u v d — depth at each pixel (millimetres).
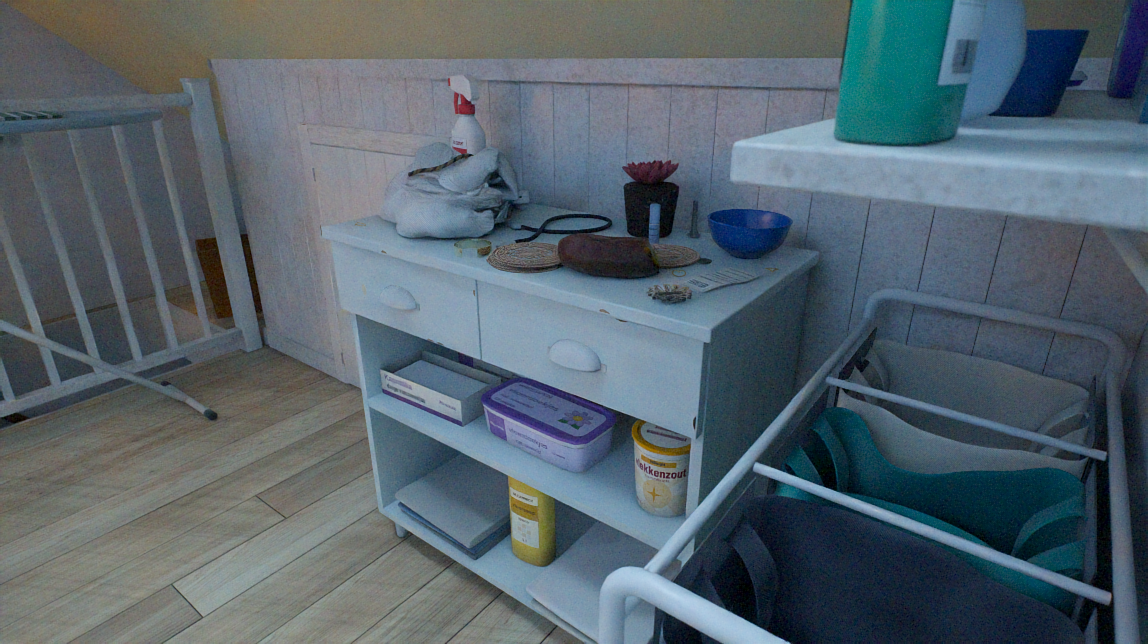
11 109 1722
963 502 721
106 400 2077
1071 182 204
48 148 2591
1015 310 875
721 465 917
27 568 1390
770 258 999
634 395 858
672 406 824
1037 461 700
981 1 244
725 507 977
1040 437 684
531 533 1244
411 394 1297
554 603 1149
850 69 252
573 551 1270
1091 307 876
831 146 250
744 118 1088
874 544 605
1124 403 846
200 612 1280
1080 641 474
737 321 803
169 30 1980
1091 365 896
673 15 1018
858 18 245
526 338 953
